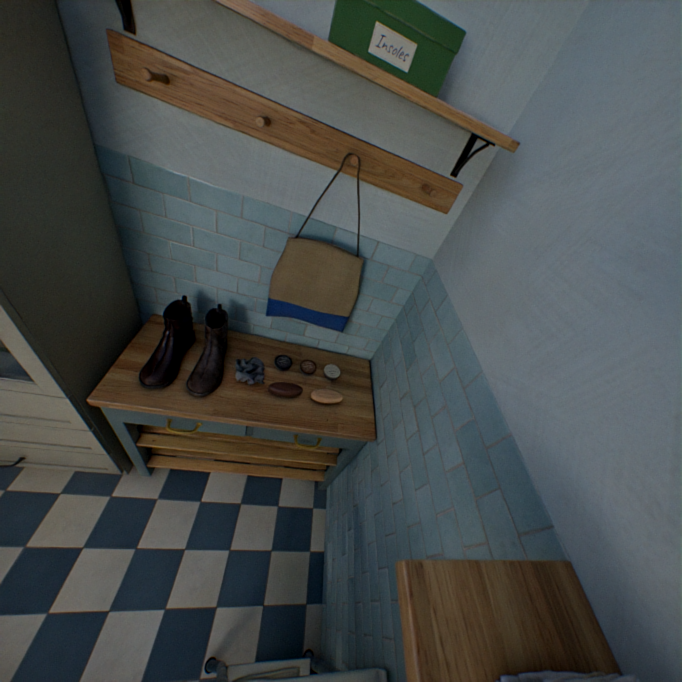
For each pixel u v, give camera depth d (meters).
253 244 0.943
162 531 1.283
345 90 0.669
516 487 0.491
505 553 0.483
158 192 0.817
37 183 0.600
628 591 0.329
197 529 1.330
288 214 0.872
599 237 0.452
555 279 0.512
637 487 0.342
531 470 0.475
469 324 0.721
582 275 0.465
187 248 0.945
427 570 0.317
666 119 0.398
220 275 1.025
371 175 0.785
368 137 0.737
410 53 0.521
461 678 0.265
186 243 0.933
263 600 1.243
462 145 0.756
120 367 0.941
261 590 1.263
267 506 1.492
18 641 0.966
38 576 1.075
